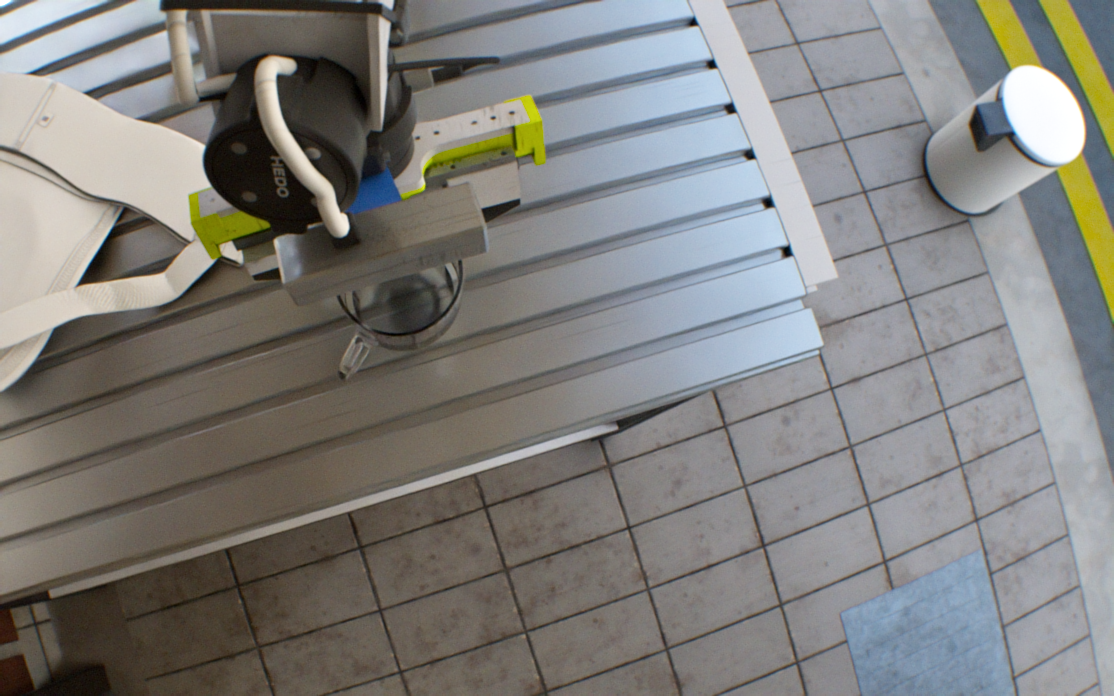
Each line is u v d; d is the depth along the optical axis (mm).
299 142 308
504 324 602
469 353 599
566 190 610
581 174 611
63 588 1092
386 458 592
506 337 602
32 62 621
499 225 608
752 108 621
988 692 1306
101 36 623
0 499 589
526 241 607
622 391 597
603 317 602
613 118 616
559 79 619
